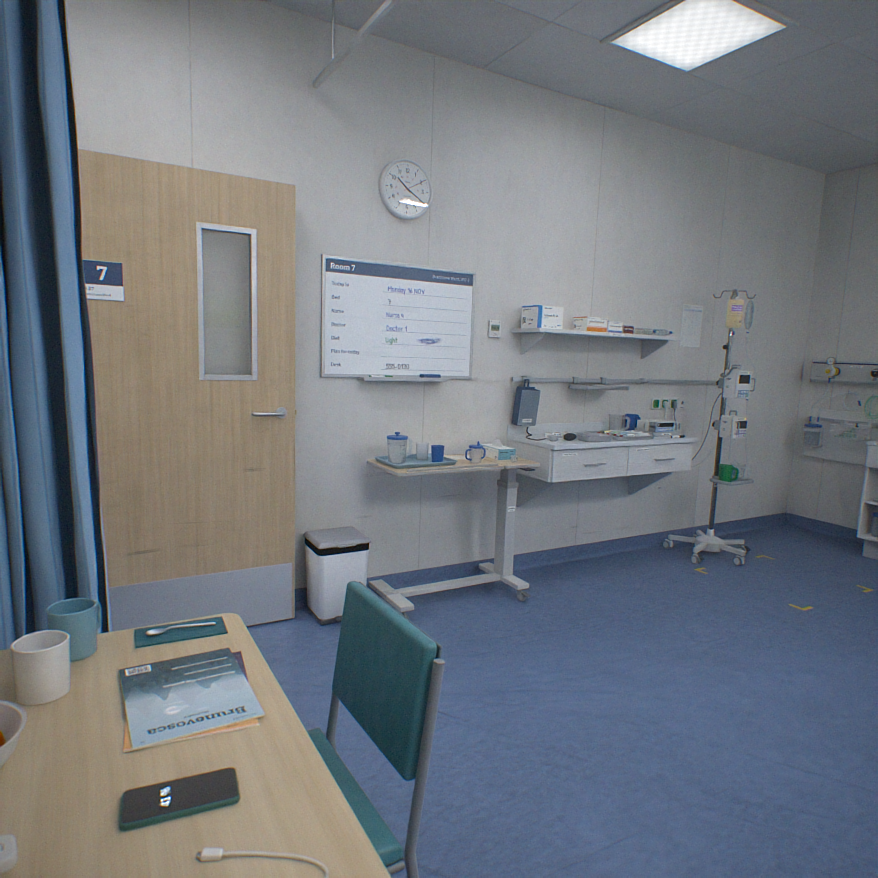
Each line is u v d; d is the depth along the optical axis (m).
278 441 3.009
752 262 4.774
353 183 3.164
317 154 3.055
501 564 3.616
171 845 0.781
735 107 3.810
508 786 2.004
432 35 3.081
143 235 2.605
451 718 2.366
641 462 3.856
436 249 3.445
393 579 3.605
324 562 3.059
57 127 1.331
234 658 1.235
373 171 3.206
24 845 0.772
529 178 3.677
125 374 2.645
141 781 0.893
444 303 3.503
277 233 2.870
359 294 3.250
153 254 2.633
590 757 2.165
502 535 3.595
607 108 3.886
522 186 3.661
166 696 1.094
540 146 3.683
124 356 2.634
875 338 4.798
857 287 4.894
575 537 4.271
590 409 4.171
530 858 1.719
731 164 4.506
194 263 2.716
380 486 3.482
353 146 3.137
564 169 3.791
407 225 3.340
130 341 2.637
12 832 0.792
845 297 4.973
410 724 1.167
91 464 1.546
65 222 1.361
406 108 3.245
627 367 4.284
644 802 1.954
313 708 2.399
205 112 2.788
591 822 1.861
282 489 3.053
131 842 0.783
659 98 3.721
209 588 2.945
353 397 3.328
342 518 3.396
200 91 2.767
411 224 3.351
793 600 3.687
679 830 1.842
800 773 2.120
